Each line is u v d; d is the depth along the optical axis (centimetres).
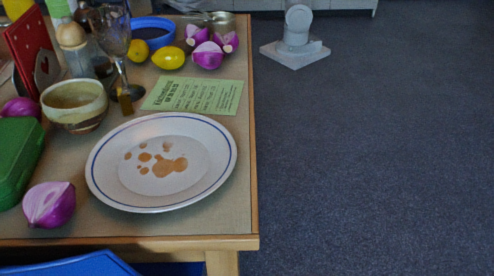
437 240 142.4
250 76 92.6
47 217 52.6
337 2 307.8
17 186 58.5
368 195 160.2
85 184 63.8
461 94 222.7
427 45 274.9
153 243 54.8
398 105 213.8
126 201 58.4
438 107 212.1
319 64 253.1
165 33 112.1
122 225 57.0
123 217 58.2
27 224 57.2
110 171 64.7
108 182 62.2
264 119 203.7
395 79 236.7
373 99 218.8
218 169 64.2
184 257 64.5
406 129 196.2
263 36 289.4
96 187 60.1
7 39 73.2
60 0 97.1
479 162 176.3
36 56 83.1
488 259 136.1
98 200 60.9
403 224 148.3
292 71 245.8
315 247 140.0
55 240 55.0
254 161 68.1
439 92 224.4
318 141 188.7
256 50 270.4
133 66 96.7
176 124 74.6
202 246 55.5
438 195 160.2
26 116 68.7
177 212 58.8
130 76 92.6
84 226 56.9
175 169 65.7
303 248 139.6
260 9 310.0
